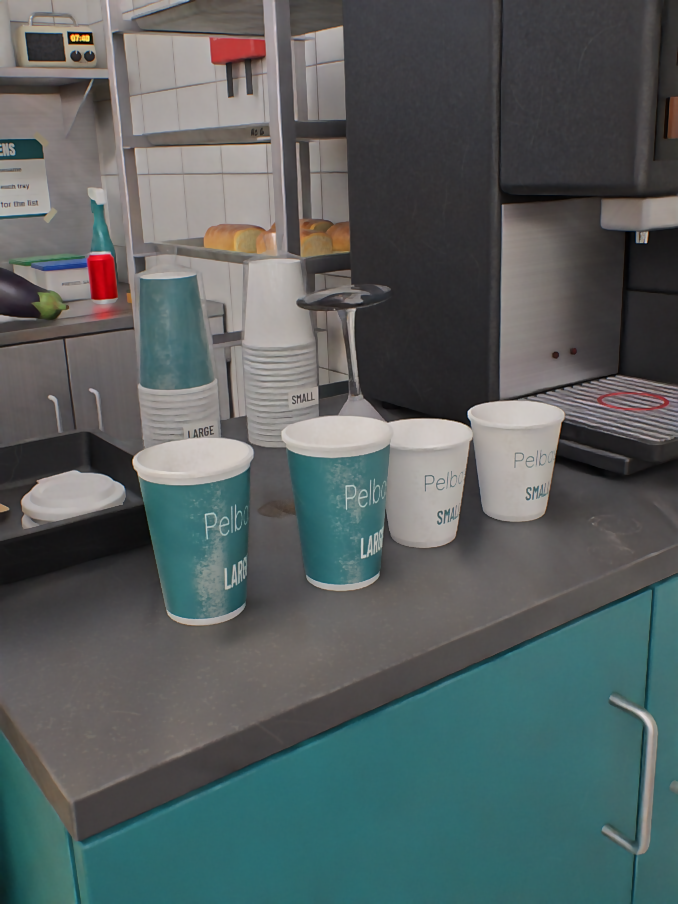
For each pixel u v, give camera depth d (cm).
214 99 215.0
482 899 72.5
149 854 52.9
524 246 100.0
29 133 258.2
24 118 256.6
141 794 51.6
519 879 74.9
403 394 115.0
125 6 241.4
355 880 63.5
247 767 56.4
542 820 74.9
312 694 57.9
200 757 53.5
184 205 237.2
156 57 233.4
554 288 104.2
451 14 96.0
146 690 59.0
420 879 67.6
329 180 185.7
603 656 74.9
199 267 237.4
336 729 59.8
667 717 82.7
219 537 64.7
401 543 79.2
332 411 121.1
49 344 205.7
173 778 52.7
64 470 99.2
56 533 75.2
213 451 69.9
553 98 87.7
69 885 53.4
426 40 99.6
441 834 67.8
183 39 220.9
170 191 241.8
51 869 56.4
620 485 91.1
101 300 233.1
